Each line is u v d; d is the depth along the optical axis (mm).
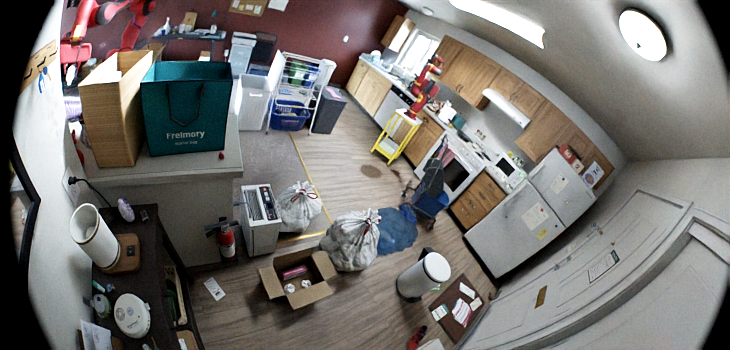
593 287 718
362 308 1422
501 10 1344
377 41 4110
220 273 1075
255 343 885
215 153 674
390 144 3080
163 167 496
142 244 381
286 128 2506
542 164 1830
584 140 1682
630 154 1232
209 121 582
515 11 1187
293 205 1434
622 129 1116
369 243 1495
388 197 2578
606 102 1110
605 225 1123
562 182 1670
